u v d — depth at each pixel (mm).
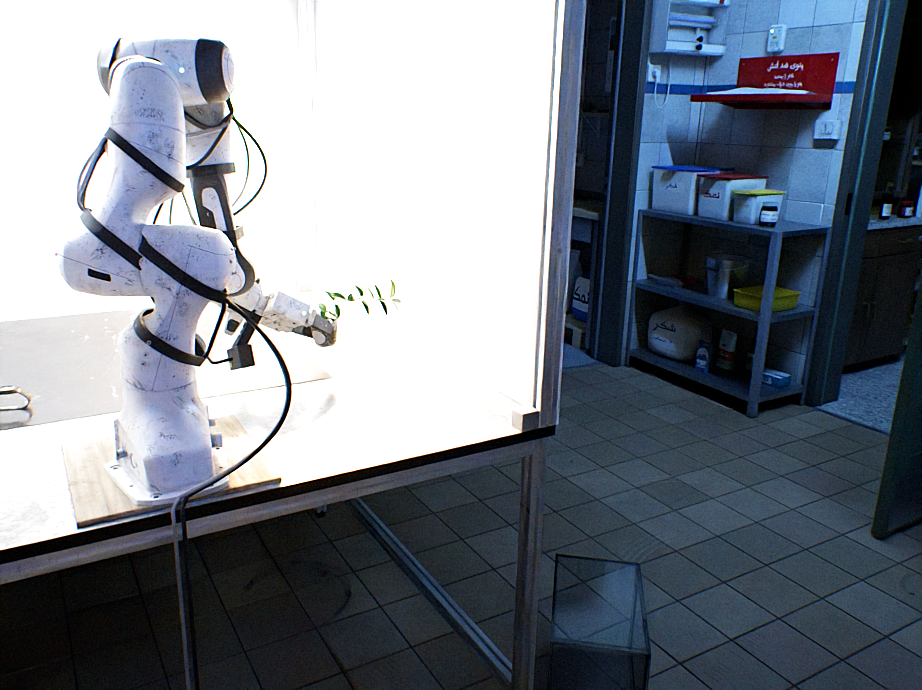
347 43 2109
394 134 1926
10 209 2056
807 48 3666
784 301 3691
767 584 2398
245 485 1191
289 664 2007
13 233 2074
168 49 1207
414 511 2782
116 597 2266
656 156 4177
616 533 2667
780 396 3787
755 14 3887
